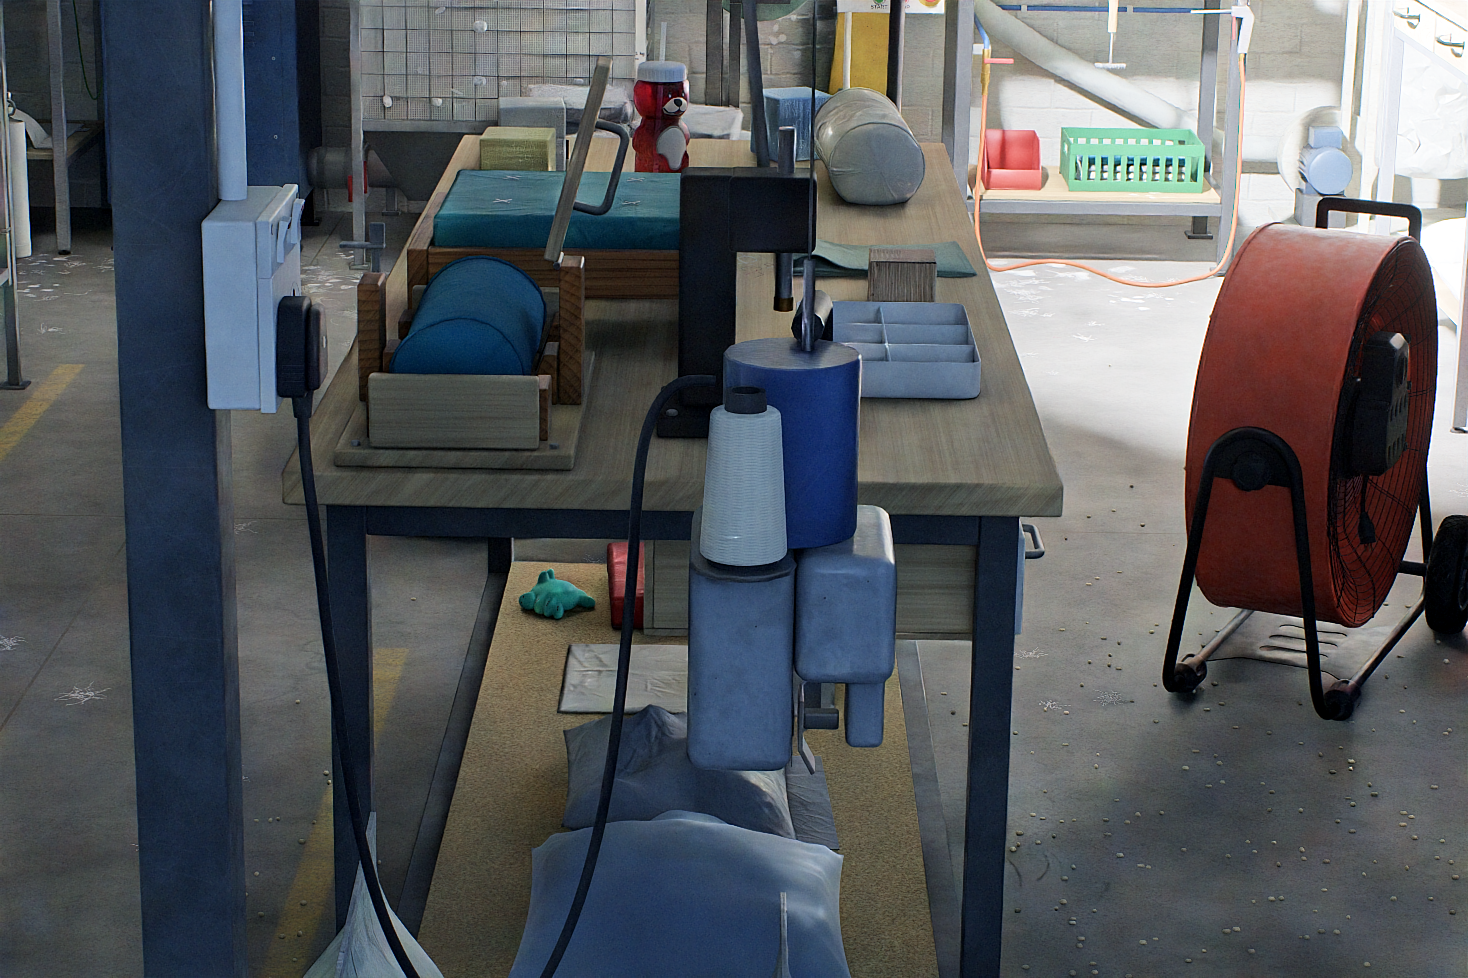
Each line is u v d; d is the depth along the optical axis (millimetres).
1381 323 5286
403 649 5208
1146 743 4832
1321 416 4741
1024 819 4523
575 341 3230
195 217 1874
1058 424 6704
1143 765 4741
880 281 3690
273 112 8192
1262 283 4864
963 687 5069
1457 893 4286
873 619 1981
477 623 4852
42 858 4328
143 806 1982
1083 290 8017
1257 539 4848
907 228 4288
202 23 1844
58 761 4686
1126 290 8026
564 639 4726
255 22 8126
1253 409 4788
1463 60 6636
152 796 1980
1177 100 8783
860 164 4422
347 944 2559
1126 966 4040
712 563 1937
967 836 3192
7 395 6804
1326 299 4807
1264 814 4556
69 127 8570
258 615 5369
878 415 3300
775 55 8755
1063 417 6762
